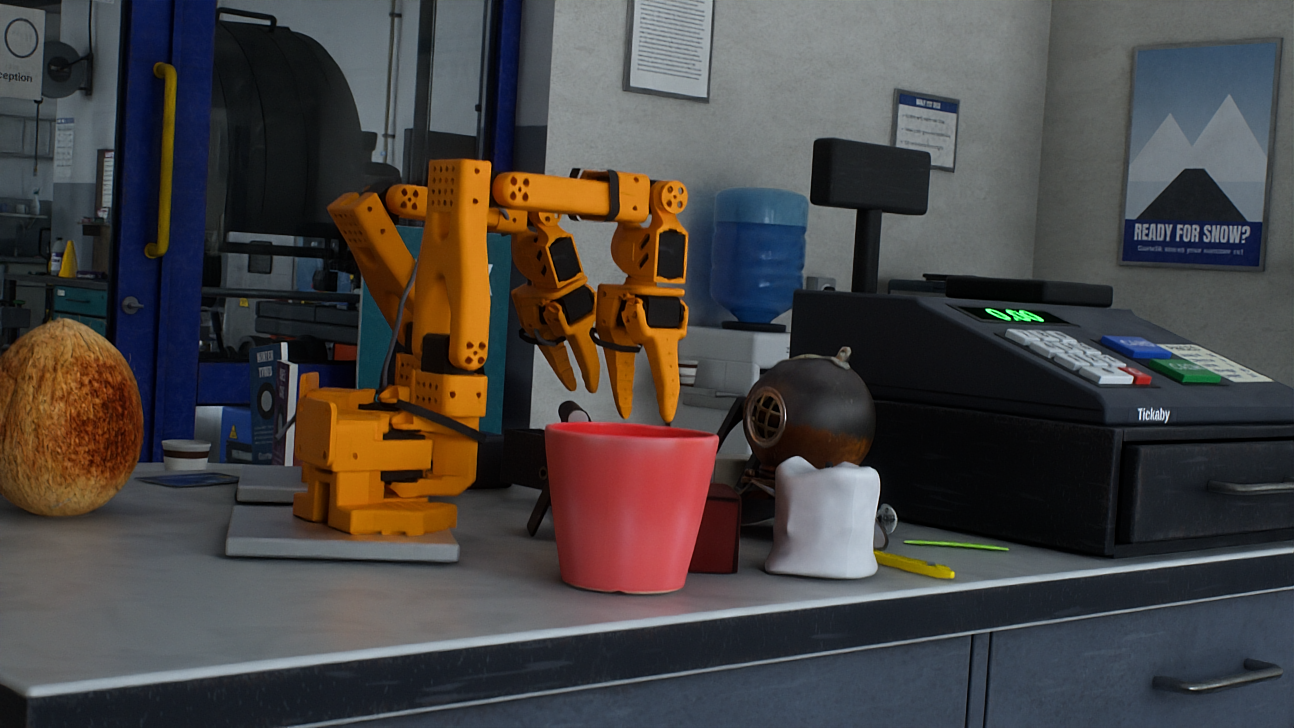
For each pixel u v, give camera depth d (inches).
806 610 43.19
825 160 62.39
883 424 59.75
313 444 46.50
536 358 189.85
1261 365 221.98
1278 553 58.53
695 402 198.23
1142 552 54.63
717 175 205.65
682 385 195.79
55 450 47.52
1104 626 53.40
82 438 47.79
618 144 195.23
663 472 41.94
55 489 47.94
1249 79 223.15
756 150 209.59
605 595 42.35
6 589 38.53
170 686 31.95
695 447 42.33
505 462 58.29
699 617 40.83
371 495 46.85
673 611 40.86
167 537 46.76
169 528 48.28
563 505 42.72
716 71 204.27
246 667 33.03
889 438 59.55
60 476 47.77
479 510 55.71
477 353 47.79
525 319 60.23
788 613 42.77
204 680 32.40
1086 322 64.03
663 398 51.19
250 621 36.80
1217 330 226.52
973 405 57.73
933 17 229.25
